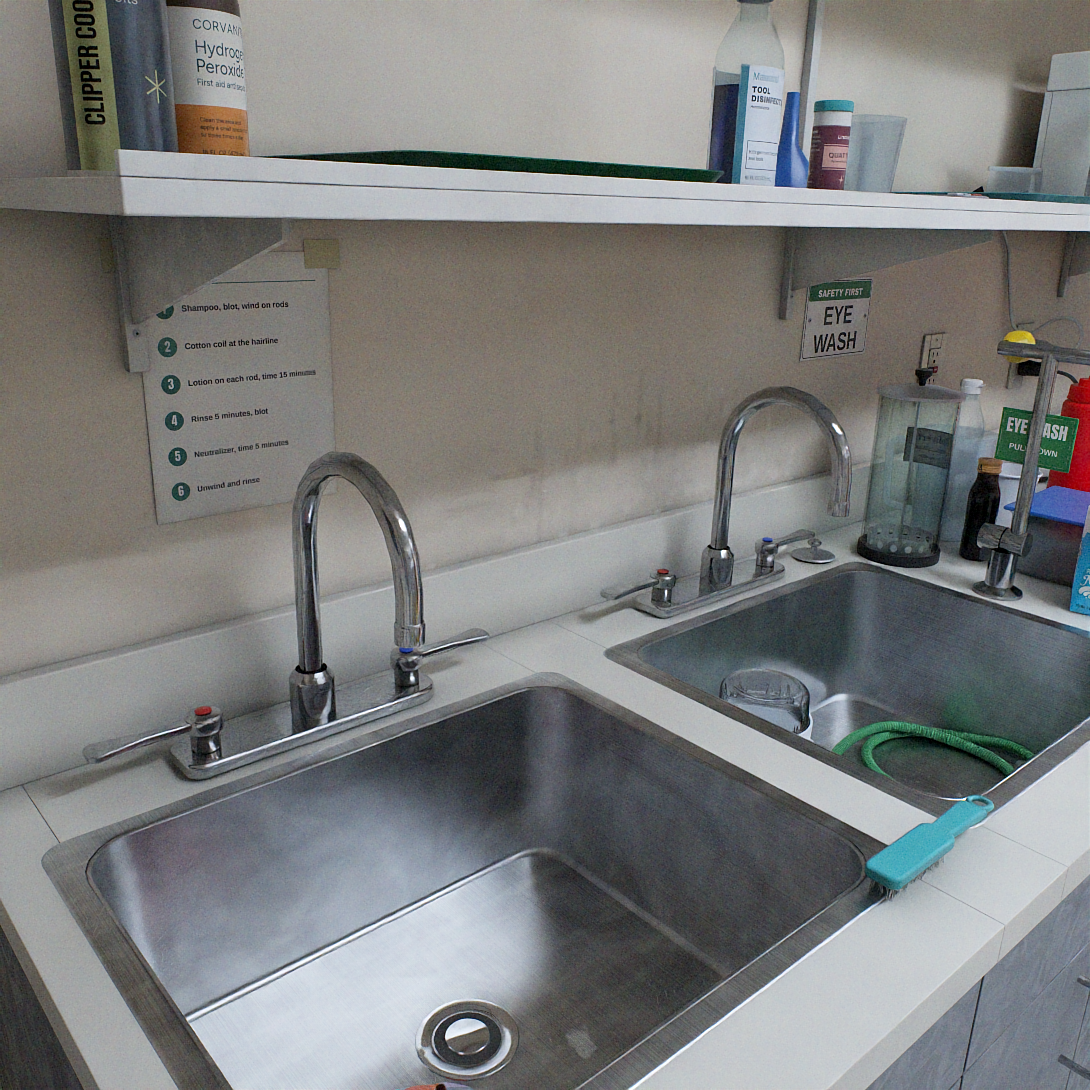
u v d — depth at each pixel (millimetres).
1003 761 1206
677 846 899
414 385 976
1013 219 1061
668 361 1207
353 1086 753
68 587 807
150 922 771
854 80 1303
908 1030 605
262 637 914
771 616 1241
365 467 745
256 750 842
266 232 582
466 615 1071
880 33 1313
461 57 917
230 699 909
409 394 975
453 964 877
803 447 1442
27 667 802
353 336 918
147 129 591
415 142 909
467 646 1080
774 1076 552
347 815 874
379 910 922
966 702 1268
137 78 581
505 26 939
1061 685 1174
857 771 854
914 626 1307
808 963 636
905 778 1188
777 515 1408
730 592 1234
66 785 806
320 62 832
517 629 1128
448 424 1015
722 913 869
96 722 831
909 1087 708
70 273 749
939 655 1286
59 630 811
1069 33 1639
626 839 950
